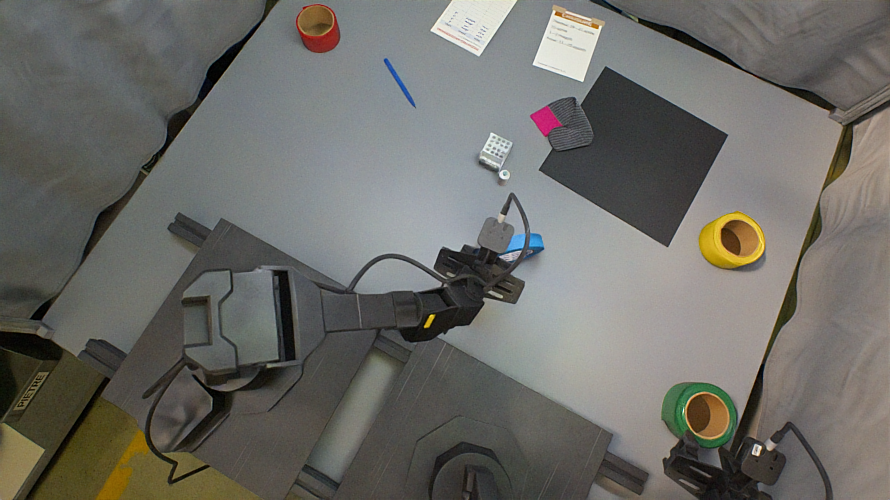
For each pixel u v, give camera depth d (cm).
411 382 81.6
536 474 78.2
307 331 47.0
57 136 74.8
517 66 102.4
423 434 79.5
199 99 122.6
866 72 91.3
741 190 95.9
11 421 135.0
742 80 102.3
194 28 92.1
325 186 95.1
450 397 81.0
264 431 79.3
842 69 93.7
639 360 87.4
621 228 93.6
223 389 73.1
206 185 94.9
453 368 82.2
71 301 88.9
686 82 101.9
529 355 87.4
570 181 95.6
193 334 42.9
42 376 138.2
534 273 91.2
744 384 86.6
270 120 98.6
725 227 93.6
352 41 103.5
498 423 80.1
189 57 93.9
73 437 155.7
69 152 78.1
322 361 82.3
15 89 65.9
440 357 82.7
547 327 88.7
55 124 73.7
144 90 89.0
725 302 90.3
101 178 86.9
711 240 88.6
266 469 77.9
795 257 92.6
